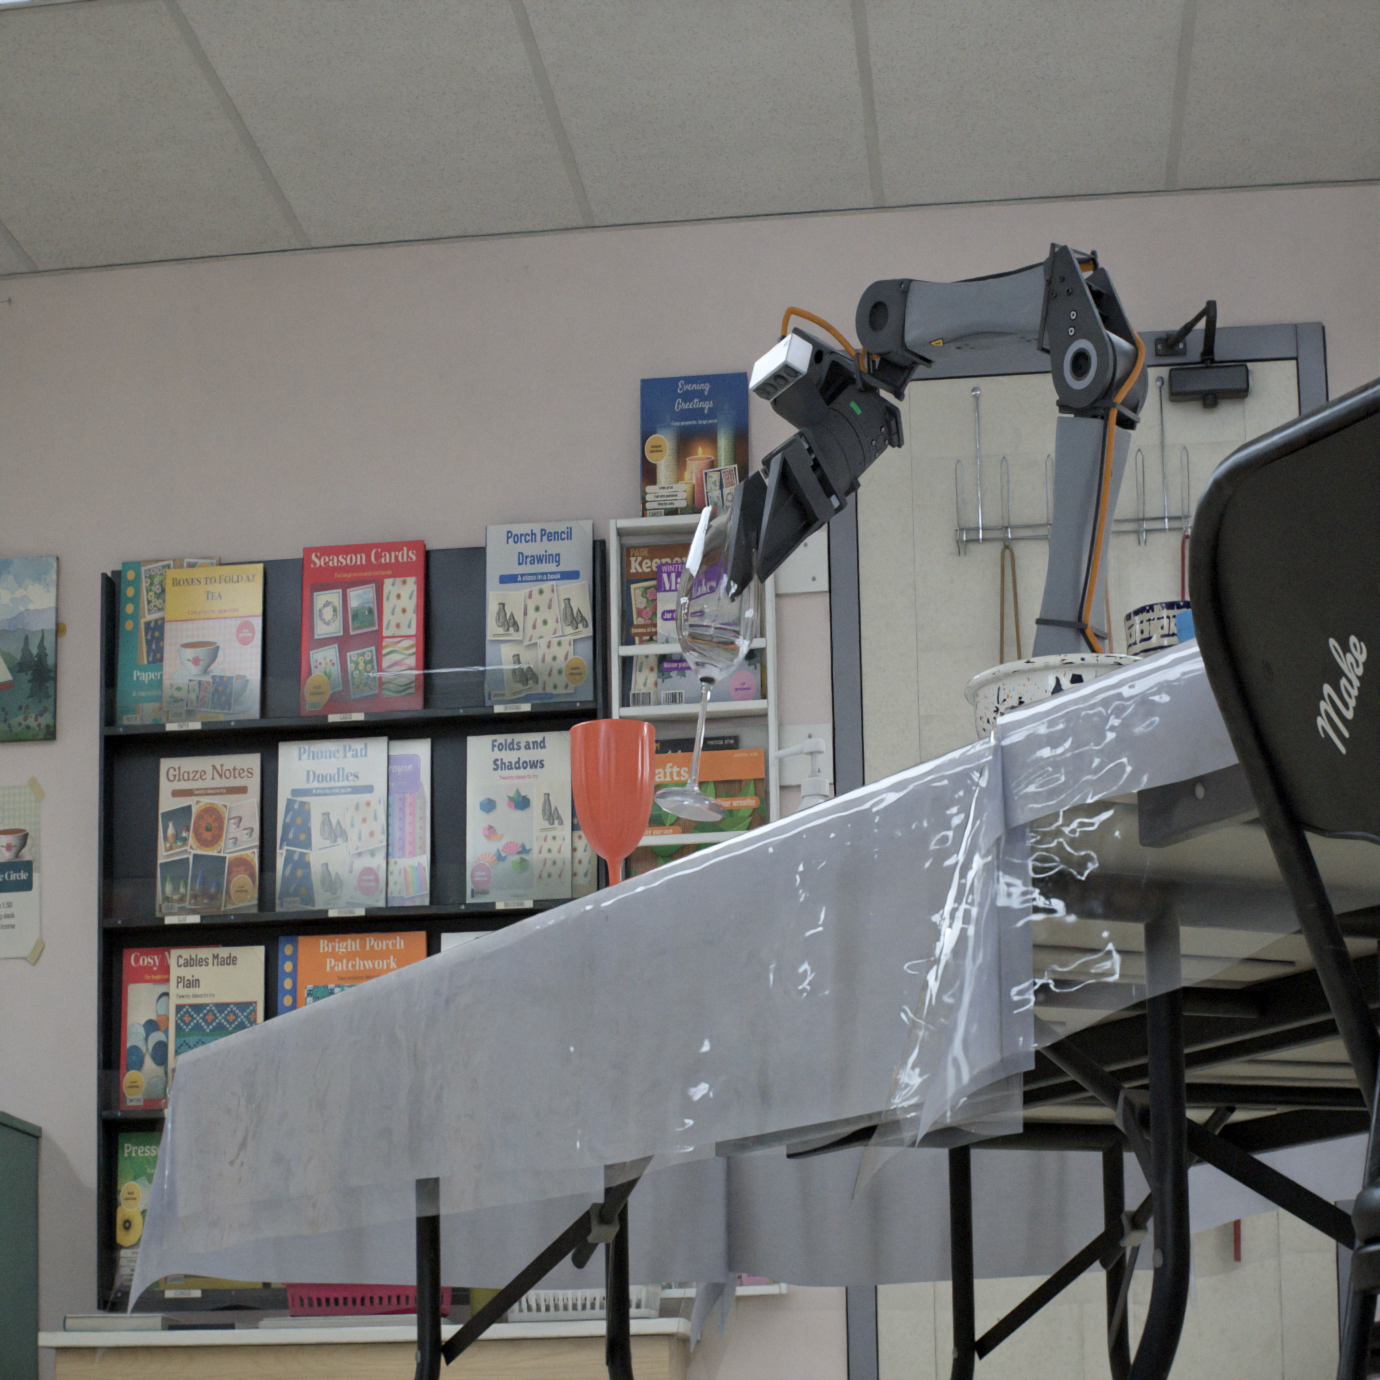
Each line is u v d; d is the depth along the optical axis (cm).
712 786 622.9
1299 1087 373.3
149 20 546.9
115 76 567.9
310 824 628.9
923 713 625.0
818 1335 608.8
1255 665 183.2
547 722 631.3
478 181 621.4
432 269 649.8
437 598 637.4
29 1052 632.2
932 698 625.3
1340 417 170.0
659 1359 577.4
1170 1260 235.6
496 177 619.9
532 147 606.7
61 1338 586.3
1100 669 229.7
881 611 629.0
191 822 632.0
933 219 641.4
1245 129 607.3
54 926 635.8
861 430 308.4
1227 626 184.8
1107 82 585.6
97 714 641.9
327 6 545.3
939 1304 607.1
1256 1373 598.9
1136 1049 313.6
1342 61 578.0
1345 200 633.9
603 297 645.4
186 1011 625.5
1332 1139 398.9
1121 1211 405.4
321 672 631.8
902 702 625.7
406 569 635.4
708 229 645.5
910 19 558.4
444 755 632.2
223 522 645.6
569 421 642.0
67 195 618.7
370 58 566.0
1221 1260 603.0
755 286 642.7
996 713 232.4
